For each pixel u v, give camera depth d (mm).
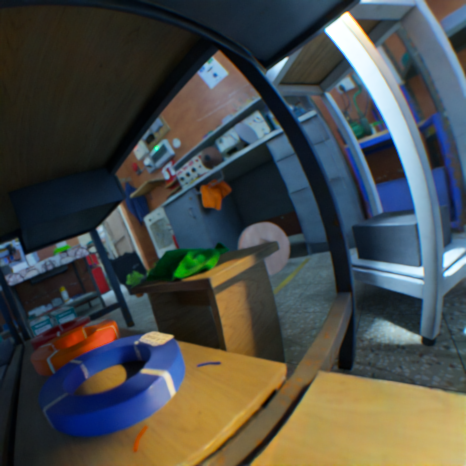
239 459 136
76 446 227
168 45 242
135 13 136
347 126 228
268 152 1134
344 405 93
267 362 214
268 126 1095
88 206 811
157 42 234
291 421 125
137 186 3385
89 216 991
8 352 925
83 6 115
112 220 4125
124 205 3376
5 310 1140
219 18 84
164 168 2648
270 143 895
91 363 408
